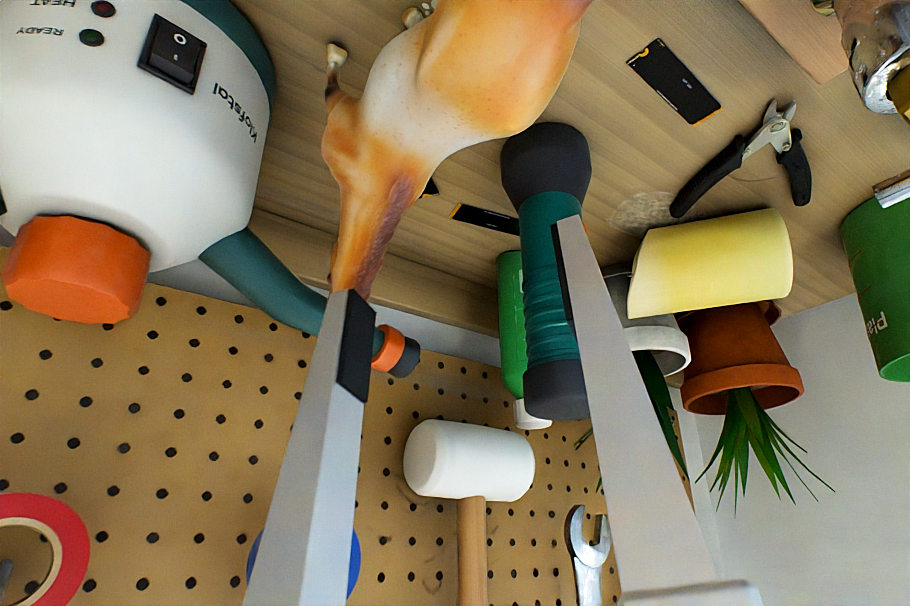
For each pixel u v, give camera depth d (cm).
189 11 26.2
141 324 35.9
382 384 45.3
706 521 69.6
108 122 22.5
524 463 43.3
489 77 18.1
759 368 55.7
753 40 31.7
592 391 11.4
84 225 23.8
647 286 45.1
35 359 31.8
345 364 14.9
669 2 29.5
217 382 37.5
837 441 61.9
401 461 43.9
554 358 31.0
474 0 17.1
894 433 57.8
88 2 23.7
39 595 24.5
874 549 56.8
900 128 38.5
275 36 30.8
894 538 55.7
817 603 59.6
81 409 32.3
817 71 30.1
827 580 59.4
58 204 23.5
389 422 44.4
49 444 30.8
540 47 17.9
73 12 23.3
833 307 65.7
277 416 39.1
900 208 43.5
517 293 49.4
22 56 22.0
